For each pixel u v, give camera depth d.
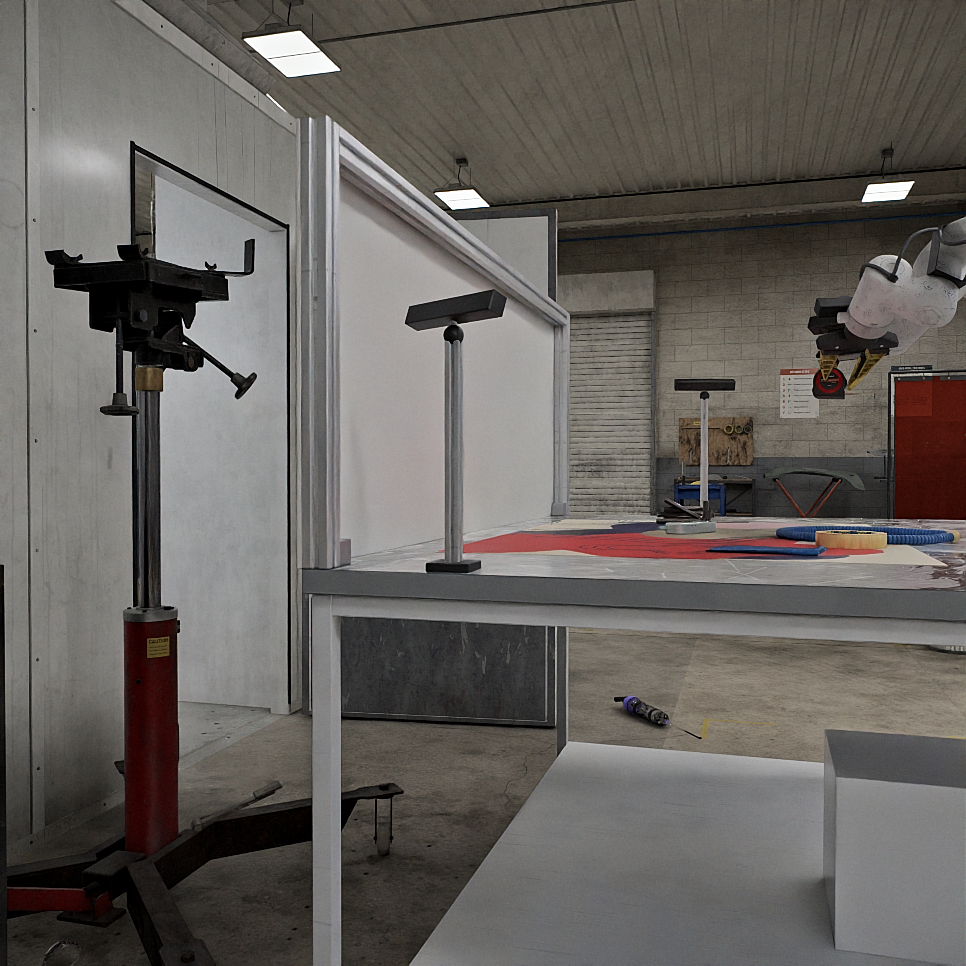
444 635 3.863
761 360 11.553
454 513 1.238
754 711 4.081
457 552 1.238
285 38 5.932
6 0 2.489
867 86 7.693
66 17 2.707
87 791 2.810
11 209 2.509
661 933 1.663
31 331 2.575
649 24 6.625
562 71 7.405
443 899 2.291
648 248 11.911
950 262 1.511
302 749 3.523
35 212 2.587
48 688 2.651
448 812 2.875
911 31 6.730
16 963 1.993
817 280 11.358
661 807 2.286
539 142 9.005
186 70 3.283
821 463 11.379
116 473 2.931
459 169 9.462
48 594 2.649
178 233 4.227
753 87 7.714
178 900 2.286
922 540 1.670
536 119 8.365
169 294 2.215
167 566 4.271
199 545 4.223
